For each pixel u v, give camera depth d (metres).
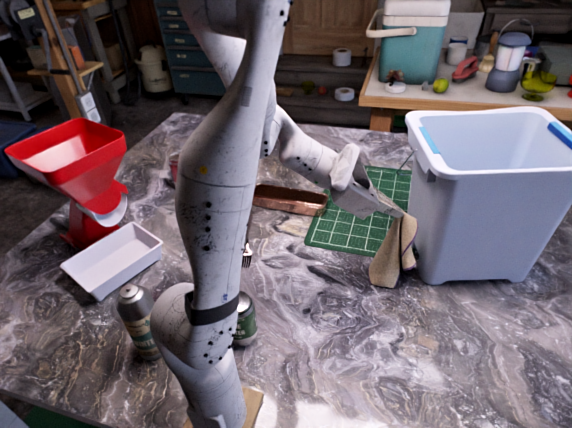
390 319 0.889
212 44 0.449
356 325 0.881
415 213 0.982
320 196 1.191
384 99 1.581
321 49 3.536
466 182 0.751
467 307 0.904
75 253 1.114
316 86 3.462
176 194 0.451
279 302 0.942
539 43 2.873
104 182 0.971
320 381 0.784
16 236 2.350
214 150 0.409
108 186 1.001
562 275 0.963
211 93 3.583
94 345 0.875
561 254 1.017
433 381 0.772
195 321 0.480
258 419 0.733
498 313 0.887
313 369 0.805
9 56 4.592
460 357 0.809
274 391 0.773
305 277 1.000
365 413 0.731
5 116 3.767
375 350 0.831
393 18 1.530
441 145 0.964
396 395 0.755
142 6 3.758
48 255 1.113
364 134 1.576
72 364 0.841
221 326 0.506
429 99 1.545
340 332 0.869
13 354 0.868
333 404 0.747
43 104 3.955
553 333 0.841
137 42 4.011
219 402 0.615
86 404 0.772
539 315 0.877
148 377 0.809
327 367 0.806
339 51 3.356
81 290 1.004
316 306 0.928
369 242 1.085
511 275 0.933
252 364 0.820
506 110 0.926
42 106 3.915
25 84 3.705
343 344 0.846
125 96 3.893
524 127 0.937
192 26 0.406
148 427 0.732
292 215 1.198
